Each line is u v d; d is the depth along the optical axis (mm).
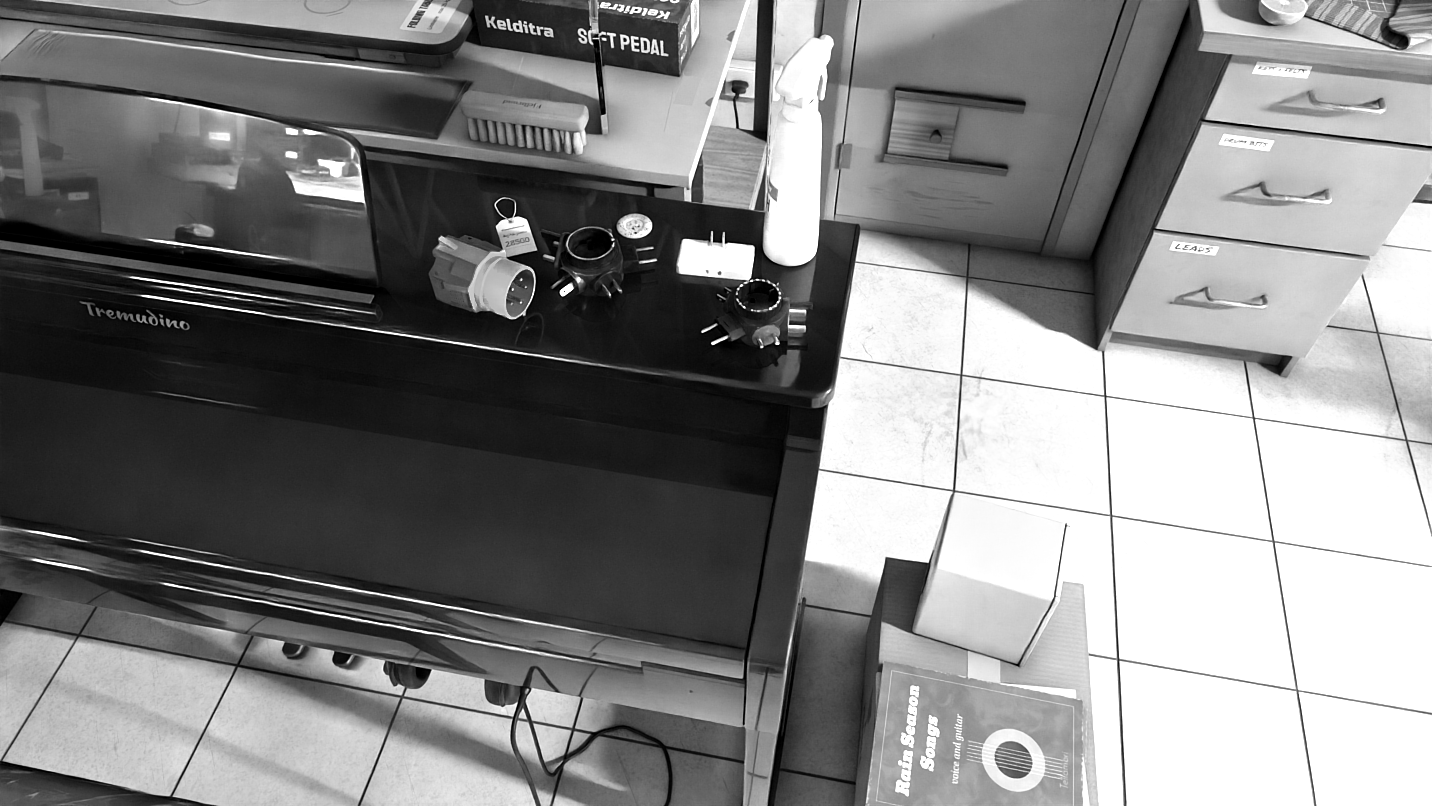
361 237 1054
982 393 2214
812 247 1107
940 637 1554
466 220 1160
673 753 1732
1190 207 1931
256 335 1125
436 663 1139
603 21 1271
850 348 2290
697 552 1060
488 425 1139
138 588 1132
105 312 1145
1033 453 2118
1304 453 2123
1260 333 2138
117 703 1779
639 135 1235
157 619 1876
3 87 1031
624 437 1128
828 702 1789
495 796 1687
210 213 1070
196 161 1039
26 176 1085
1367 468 2101
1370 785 1708
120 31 1361
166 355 1193
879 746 1434
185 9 1319
